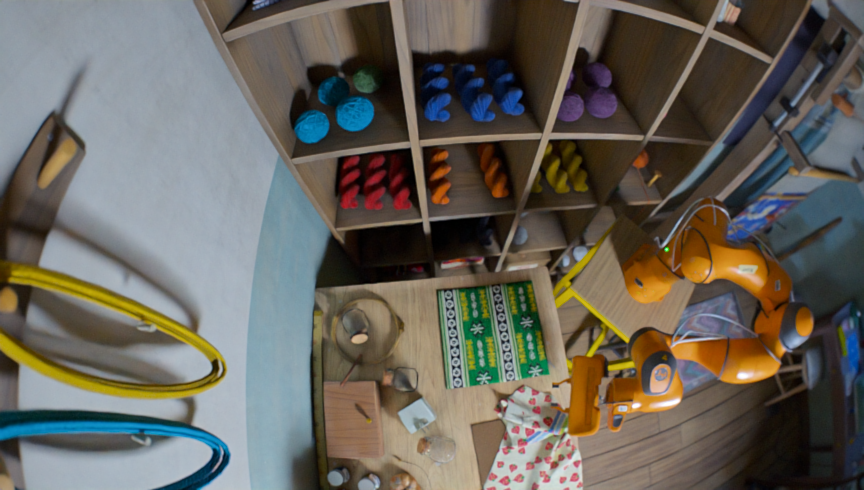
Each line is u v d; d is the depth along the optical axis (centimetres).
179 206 37.7
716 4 31.3
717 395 132.5
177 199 37.2
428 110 66.5
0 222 7.5
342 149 68.8
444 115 67.1
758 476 96.5
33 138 10.9
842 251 88.4
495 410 76.1
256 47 48.5
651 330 62.3
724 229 53.1
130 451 19.1
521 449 70.4
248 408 47.9
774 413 112.7
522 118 71.6
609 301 86.1
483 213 101.6
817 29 37.0
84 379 13.2
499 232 134.0
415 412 69.0
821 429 78.9
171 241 35.5
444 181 101.4
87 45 14.9
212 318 43.6
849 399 50.1
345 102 64.9
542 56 59.2
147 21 23.8
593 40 74.1
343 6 37.7
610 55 74.9
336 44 72.3
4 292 5.7
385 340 86.2
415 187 107.0
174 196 36.4
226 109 49.7
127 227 26.7
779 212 105.9
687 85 74.5
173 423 23.3
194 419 32.9
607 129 70.0
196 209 42.0
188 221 39.8
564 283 160.0
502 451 70.5
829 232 100.5
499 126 70.3
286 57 63.2
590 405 59.9
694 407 132.1
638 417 135.3
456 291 91.7
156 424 20.2
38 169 11.9
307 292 87.8
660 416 133.5
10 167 8.5
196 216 42.0
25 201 10.6
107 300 19.2
